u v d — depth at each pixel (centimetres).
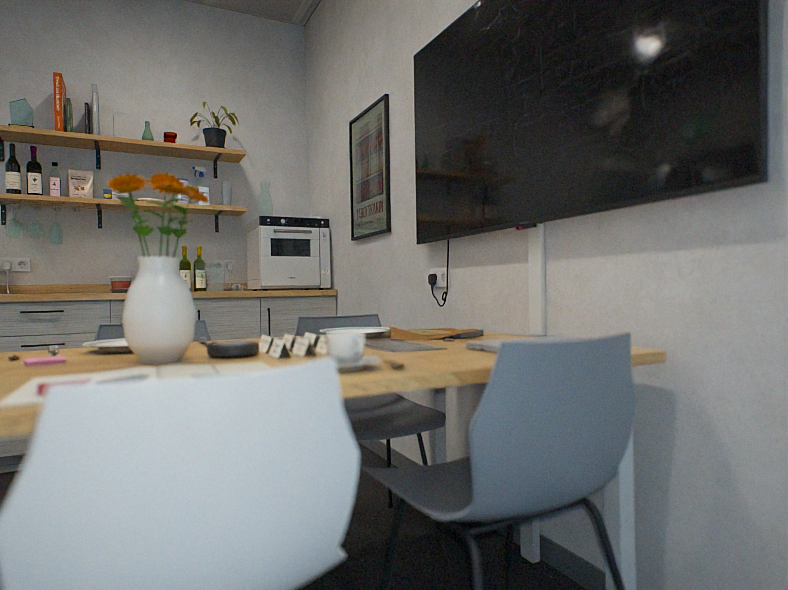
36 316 275.0
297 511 71.1
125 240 344.8
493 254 197.9
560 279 167.5
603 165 143.7
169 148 336.2
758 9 108.6
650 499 140.4
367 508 220.8
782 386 111.7
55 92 306.6
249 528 67.0
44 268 325.5
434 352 132.9
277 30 388.5
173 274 122.6
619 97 138.8
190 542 63.2
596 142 145.7
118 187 126.6
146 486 60.0
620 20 138.2
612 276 149.6
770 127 112.8
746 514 118.8
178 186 118.4
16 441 271.5
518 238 185.1
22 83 320.8
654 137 129.9
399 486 115.7
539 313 173.0
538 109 165.8
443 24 225.7
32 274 322.9
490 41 186.8
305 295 336.0
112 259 341.6
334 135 345.6
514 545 187.1
